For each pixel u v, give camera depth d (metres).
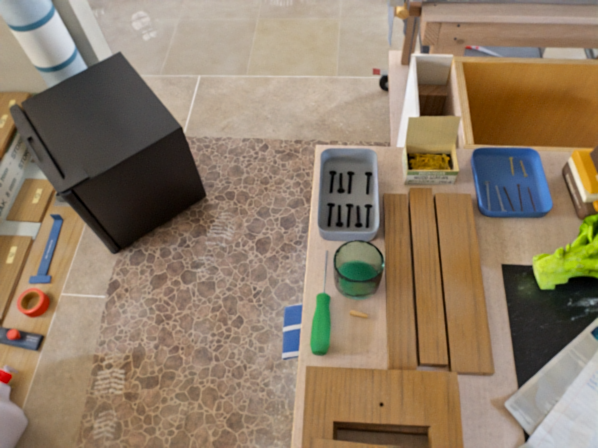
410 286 0.807
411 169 0.934
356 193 0.934
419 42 1.762
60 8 1.851
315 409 0.680
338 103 2.302
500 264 0.841
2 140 2.077
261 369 1.677
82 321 1.811
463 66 1.143
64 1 1.822
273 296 1.815
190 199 1.989
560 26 1.186
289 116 2.278
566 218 0.879
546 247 0.852
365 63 2.432
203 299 1.826
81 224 2.038
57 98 1.708
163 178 1.777
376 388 0.690
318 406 0.682
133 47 2.613
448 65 1.168
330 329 0.786
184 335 1.758
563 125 1.281
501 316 0.793
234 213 2.016
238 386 1.652
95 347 1.756
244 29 2.630
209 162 2.164
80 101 1.699
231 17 2.692
